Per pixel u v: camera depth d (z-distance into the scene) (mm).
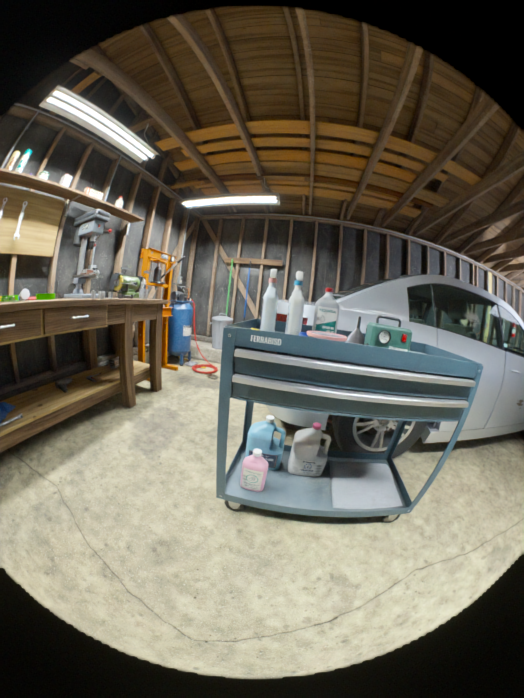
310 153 1535
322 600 290
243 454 1036
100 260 1660
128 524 551
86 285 1504
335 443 1384
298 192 2457
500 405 803
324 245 3069
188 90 961
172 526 617
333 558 495
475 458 885
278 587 375
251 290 3434
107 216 1144
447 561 234
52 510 402
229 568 458
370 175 1506
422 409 503
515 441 805
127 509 629
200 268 3552
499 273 2231
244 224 3244
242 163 1871
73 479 651
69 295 1149
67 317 867
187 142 1367
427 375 480
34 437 763
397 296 1053
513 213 654
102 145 984
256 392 602
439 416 490
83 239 1154
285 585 384
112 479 774
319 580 392
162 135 1615
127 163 1401
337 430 1129
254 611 260
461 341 903
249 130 1270
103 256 1684
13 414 608
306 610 252
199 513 725
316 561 492
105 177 1301
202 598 297
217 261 3457
